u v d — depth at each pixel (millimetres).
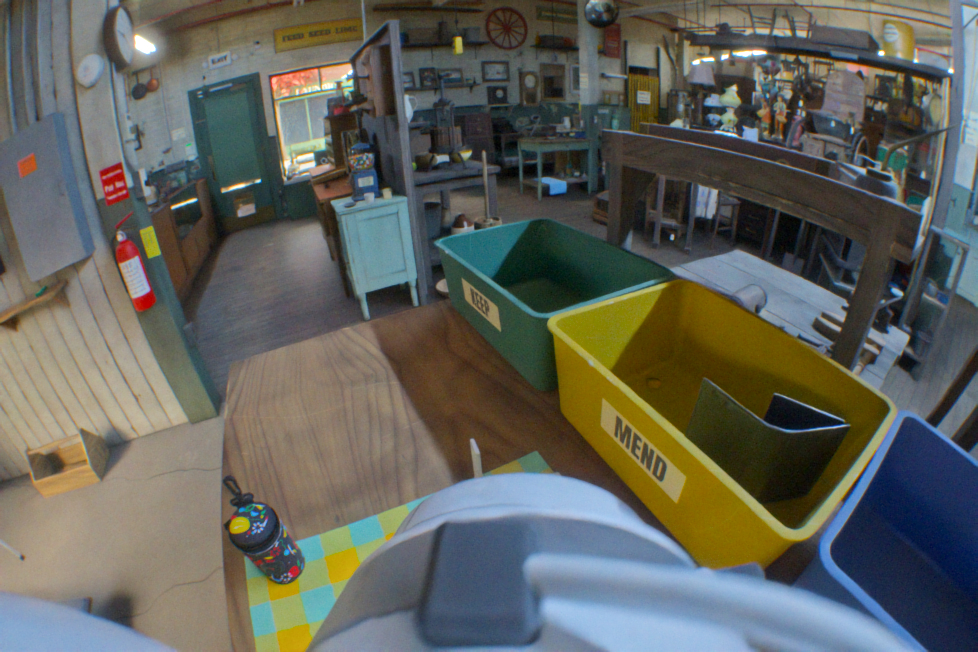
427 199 5398
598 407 443
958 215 1336
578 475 461
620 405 397
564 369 493
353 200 2344
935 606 191
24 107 720
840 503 358
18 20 484
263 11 3836
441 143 2572
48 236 973
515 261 874
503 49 5655
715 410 397
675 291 574
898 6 2149
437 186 2642
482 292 644
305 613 315
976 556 178
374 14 4564
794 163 523
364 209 2217
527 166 6901
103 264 1244
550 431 527
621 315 542
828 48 2188
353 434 536
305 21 4193
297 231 4643
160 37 3273
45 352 1190
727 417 381
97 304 1289
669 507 365
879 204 357
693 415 433
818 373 397
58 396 1296
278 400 601
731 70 4510
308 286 3134
